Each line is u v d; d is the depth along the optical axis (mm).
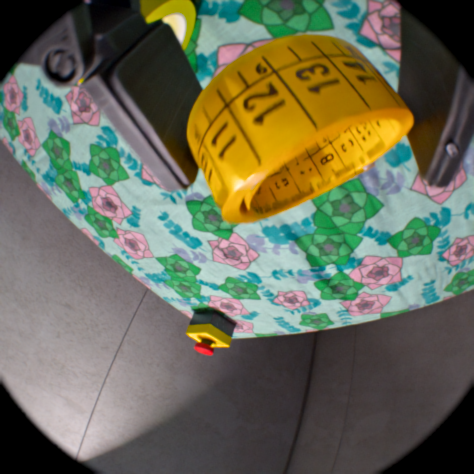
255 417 860
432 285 291
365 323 1285
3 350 325
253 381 929
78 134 262
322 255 308
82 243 604
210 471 590
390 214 237
